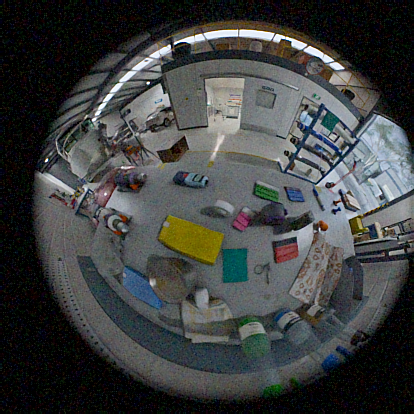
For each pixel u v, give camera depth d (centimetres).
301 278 17.8
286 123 213.5
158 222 26.1
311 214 19.2
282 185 34.2
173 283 13.0
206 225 26.5
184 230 22.9
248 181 34.0
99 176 213.5
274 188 31.9
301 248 22.8
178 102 174.7
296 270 19.7
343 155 61.7
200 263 21.6
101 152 122.9
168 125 397.4
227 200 30.2
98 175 224.6
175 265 14.9
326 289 13.4
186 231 22.8
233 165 38.0
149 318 9.8
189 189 32.0
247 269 21.1
